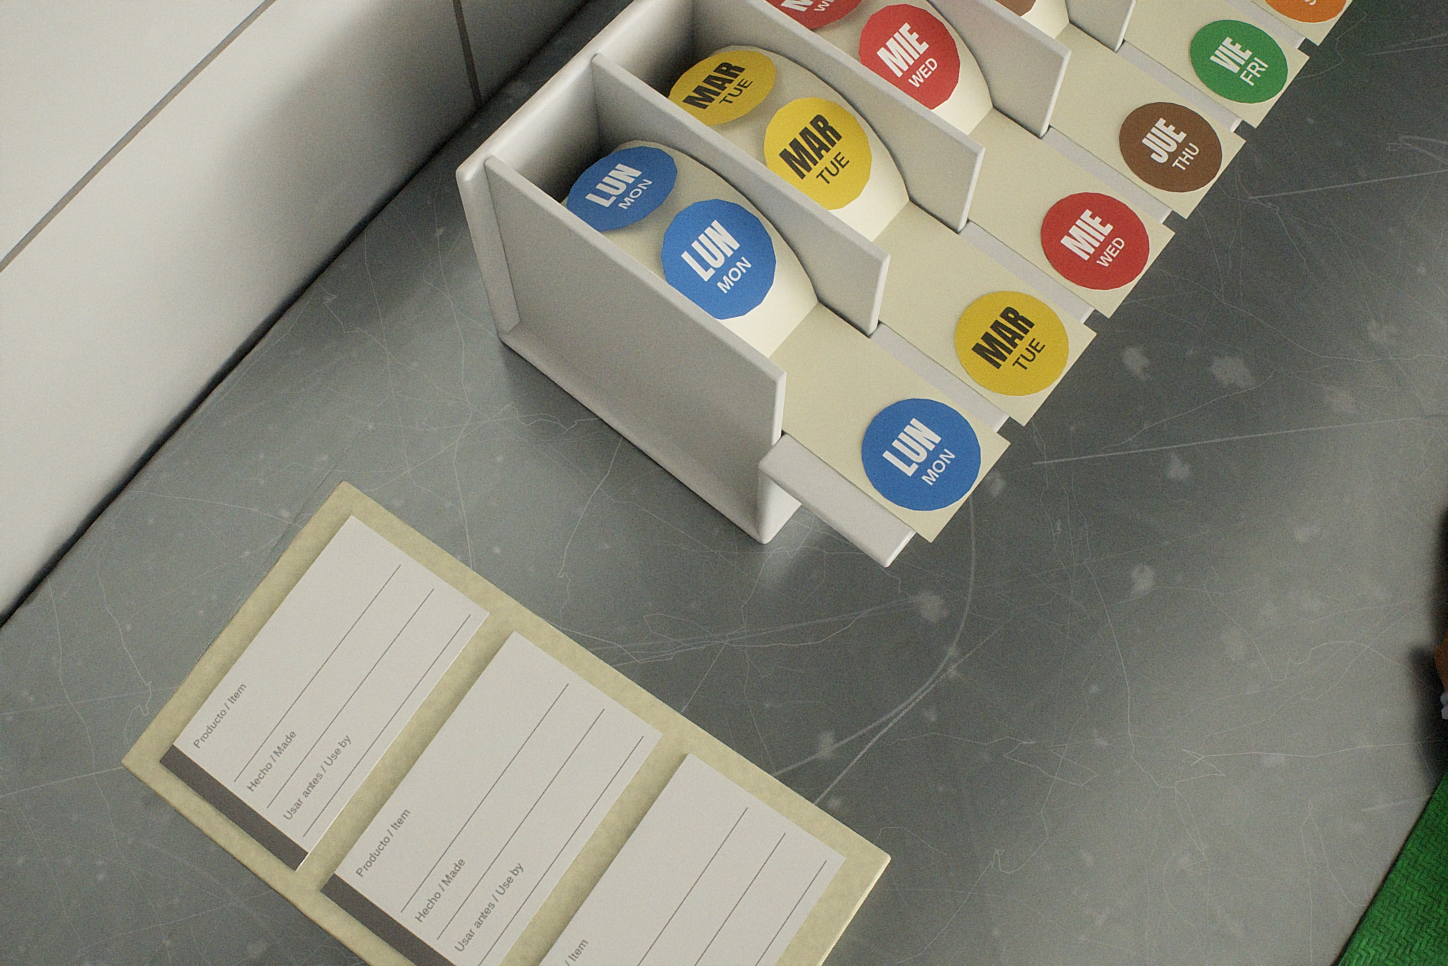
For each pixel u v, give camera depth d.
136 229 0.324
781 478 0.326
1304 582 0.365
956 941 0.334
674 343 0.323
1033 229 0.348
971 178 0.329
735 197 0.326
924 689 0.355
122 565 0.365
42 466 0.344
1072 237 0.347
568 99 0.332
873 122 0.338
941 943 0.334
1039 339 0.337
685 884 0.326
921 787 0.347
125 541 0.367
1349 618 0.361
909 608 0.362
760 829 0.330
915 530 0.321
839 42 0.341
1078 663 0.357
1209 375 0.385
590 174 0.335
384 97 0.377
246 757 0.335
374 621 0.347
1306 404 0.382
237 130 0.335
